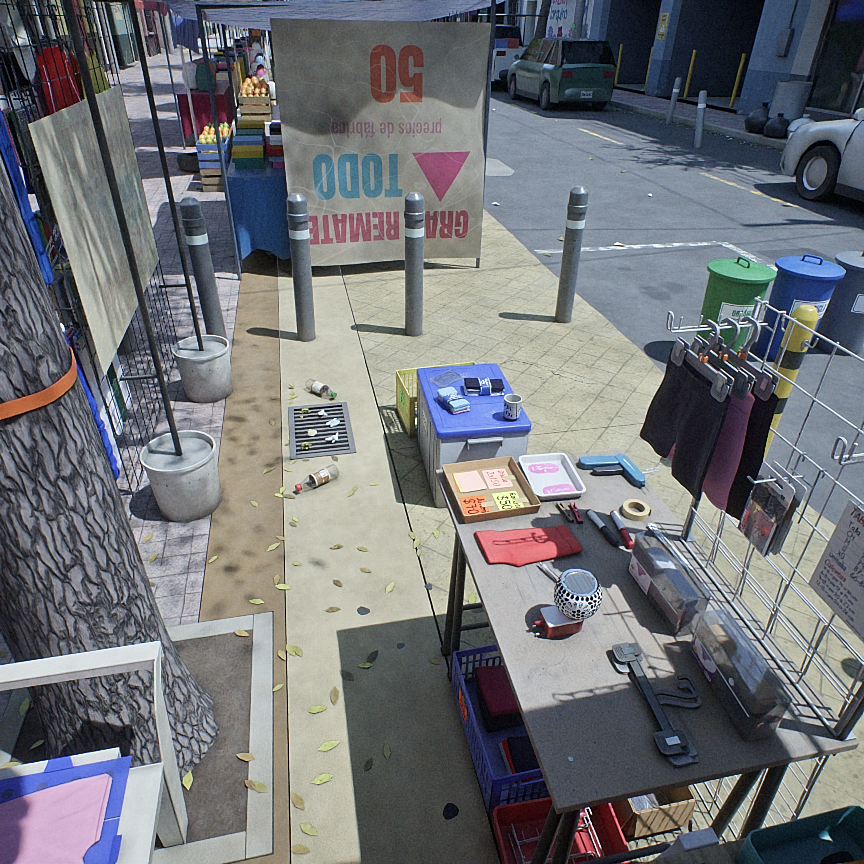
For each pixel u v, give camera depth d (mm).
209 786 1744
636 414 3449
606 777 1026
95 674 1327
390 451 3123
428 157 4852
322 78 4457
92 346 2324
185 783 1744
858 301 3910
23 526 1291
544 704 1133
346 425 3293
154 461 2578
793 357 2630
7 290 1150
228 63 6169
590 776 1026
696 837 1003
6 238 1150
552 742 1073
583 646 1240
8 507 1265
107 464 1518
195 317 3314
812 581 1099
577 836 1651
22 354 1198
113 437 2473
